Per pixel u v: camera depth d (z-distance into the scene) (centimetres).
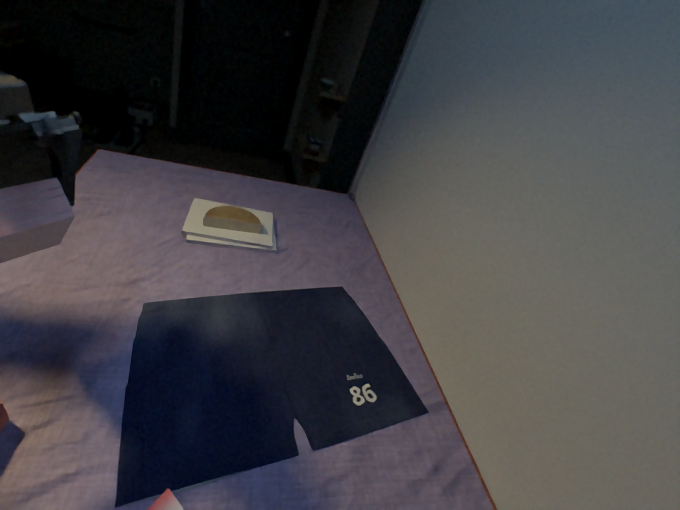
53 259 65.0
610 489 37.0
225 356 57.7
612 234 40.5
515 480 47.5
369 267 89.3
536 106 53.2
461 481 51.5
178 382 52.1
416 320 74.7
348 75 182.7
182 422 47.8
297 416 52.7
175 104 285.5
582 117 46.0
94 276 64.3
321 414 53.9
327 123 208.4
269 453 47.5
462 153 68.3
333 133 193.2
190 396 50.9
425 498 48.3
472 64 69.3
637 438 35.5
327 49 237.1
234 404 51.7
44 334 53.0
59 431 43.5
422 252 76.2
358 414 55.5
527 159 53.4
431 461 52.8
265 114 298.6
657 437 34.0
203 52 265.6
